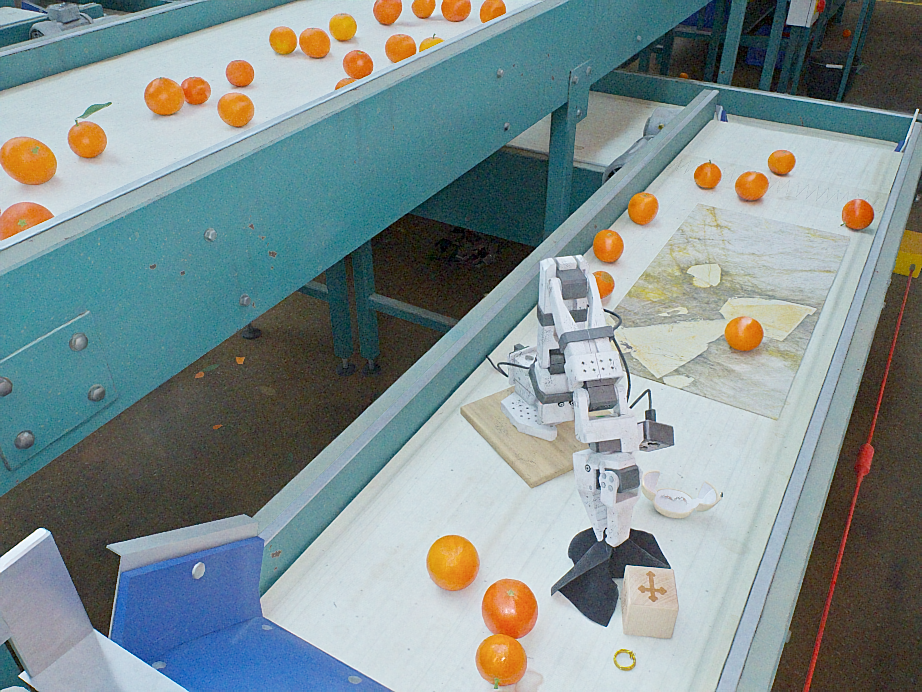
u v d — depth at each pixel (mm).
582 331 857
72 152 1131
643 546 909
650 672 786
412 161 1323
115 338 894
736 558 900
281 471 2375
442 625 831
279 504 890
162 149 1138
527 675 784
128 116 1251
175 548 716
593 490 839
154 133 1190
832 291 1364
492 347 1231
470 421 1083
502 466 1022
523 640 816
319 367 2793
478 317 1196
